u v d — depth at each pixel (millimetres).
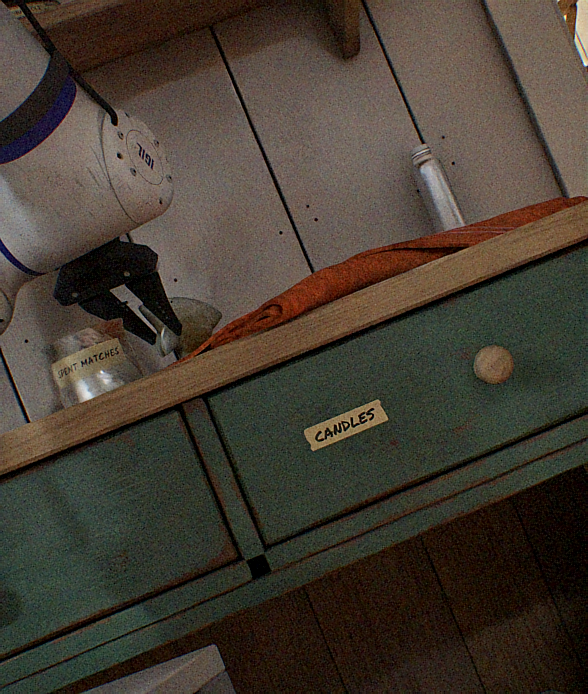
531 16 1804
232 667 1677
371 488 1277
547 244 1308
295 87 1777
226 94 1766
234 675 1676
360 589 1703
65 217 1307
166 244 1737
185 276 1735
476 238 1413
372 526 1273
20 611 1231
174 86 1760
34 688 1225
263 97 1771
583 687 1720
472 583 1719
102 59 1727
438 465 1286
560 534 1737
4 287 1341
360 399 1285
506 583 1723
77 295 1599
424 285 1291
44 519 1242
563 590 1730
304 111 1775
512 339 1306
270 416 1274
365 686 1691
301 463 1272
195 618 1247
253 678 1678
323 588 1698
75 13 1556
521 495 1737
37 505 1243
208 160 1754
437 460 1286
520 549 1730
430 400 1292
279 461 1270
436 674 1702
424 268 1293
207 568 1254
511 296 1311
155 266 1559
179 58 1764
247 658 1680
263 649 1683
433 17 1807
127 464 1255
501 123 1801
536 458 1297
